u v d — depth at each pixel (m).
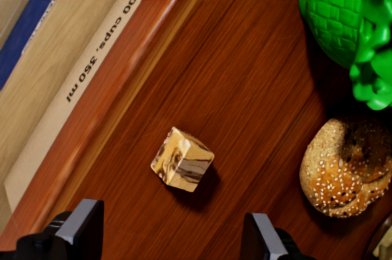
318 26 0.259
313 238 0.426
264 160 0.336
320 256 0.451
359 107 0.372
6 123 0.620
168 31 0.247
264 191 0.353
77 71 0.617
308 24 0.292
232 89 0.289
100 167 0.263
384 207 0.482
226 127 0.301
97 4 0.615
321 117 0.350
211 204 0.327
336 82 0.341
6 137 0.629
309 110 0.338
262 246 0.115
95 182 0.266
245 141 0.317
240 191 0.338
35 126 0.646
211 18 0.257
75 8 0.601
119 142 0.262
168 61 0.255
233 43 0.273
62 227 0.114
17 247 0.096
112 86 0.249
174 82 0.264
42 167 0.275
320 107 0.344
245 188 0.339
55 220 0.129
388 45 0.301
